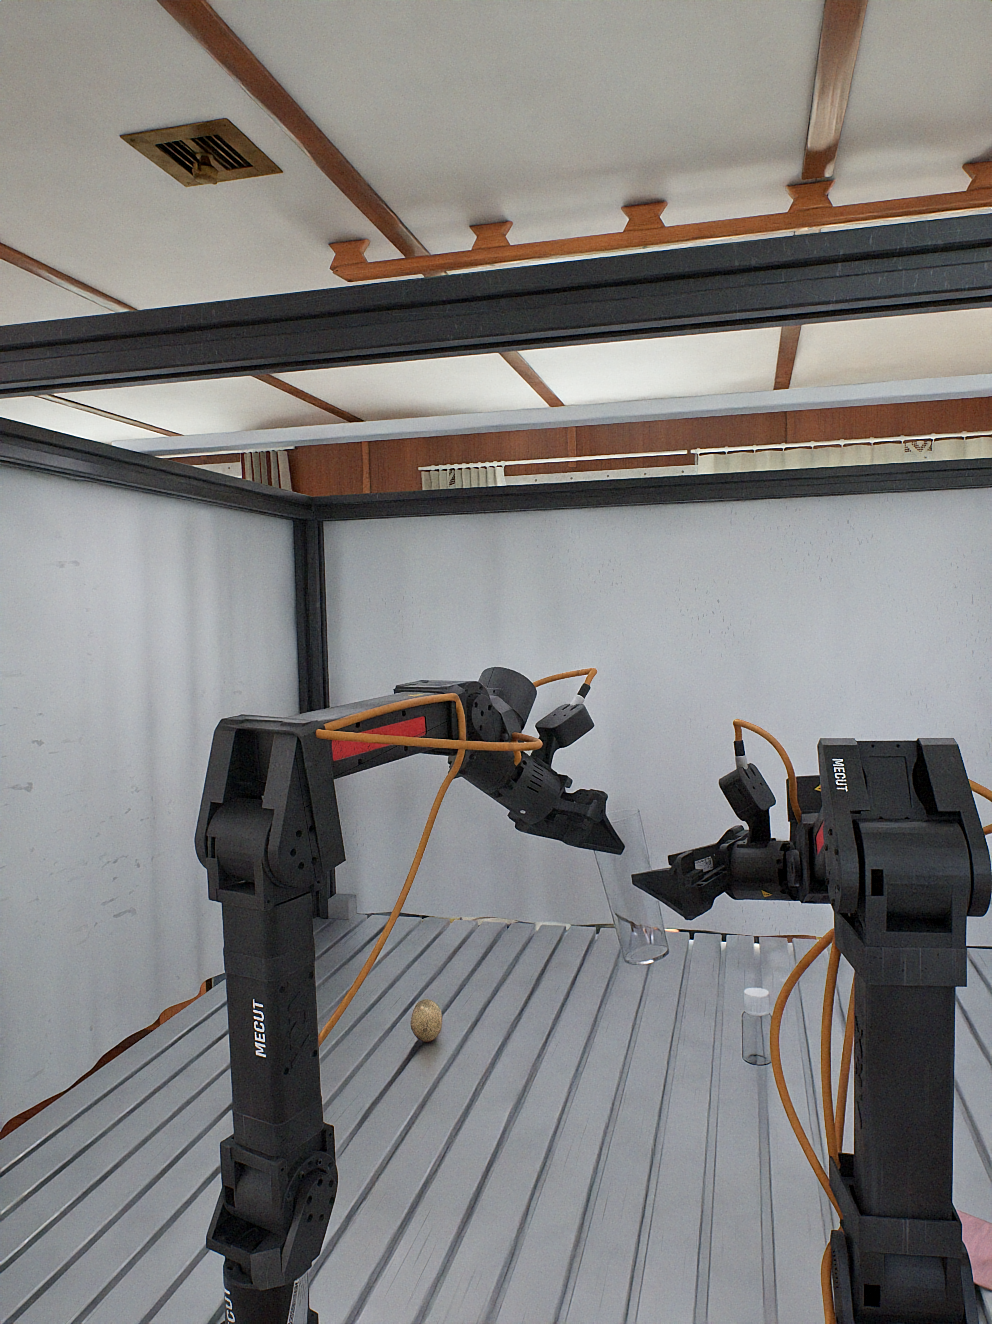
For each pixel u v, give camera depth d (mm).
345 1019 1285
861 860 591
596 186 1402
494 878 1697
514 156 1303
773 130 1249
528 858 1664
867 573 1512
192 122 1193
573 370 2470
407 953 1530
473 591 1668
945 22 1025
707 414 1047
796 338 2203
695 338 2204
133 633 1258
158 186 1367
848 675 1531
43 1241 838
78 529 1153
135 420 2946
